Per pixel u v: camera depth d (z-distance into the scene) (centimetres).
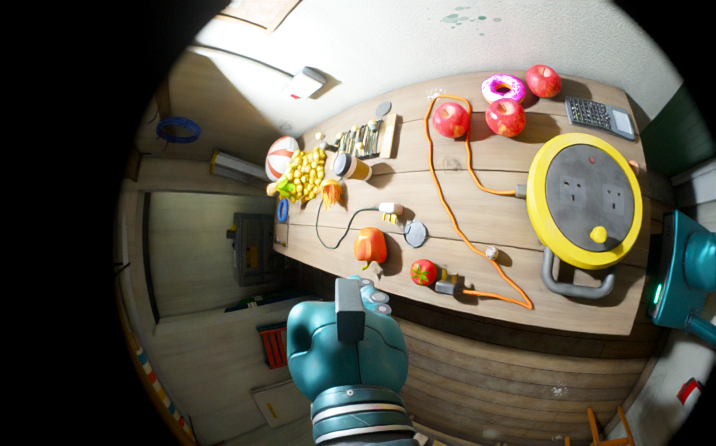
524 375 108.1
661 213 55.0
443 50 28.6
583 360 87.5
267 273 206.6
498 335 117.8
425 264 40.0
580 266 24.2
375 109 49.7
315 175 58.8
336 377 8.2
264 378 124.2
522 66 28.0
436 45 27.1
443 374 137.7
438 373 139.7
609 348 77.8
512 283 35.1
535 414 100.7
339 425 5.7
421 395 148.7
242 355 106.7
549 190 25.4
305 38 18.9
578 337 91.8
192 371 50.6
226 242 149.3
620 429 43.0
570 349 93.3
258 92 32.3
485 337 122.0
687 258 13.4
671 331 39.9
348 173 43.0
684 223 14.4
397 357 11.8
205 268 122.5
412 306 147.2
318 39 20.7
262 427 98.9
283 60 23.5
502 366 116.0
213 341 80.9
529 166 32.6
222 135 47.6
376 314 12.9
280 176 64.2
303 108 50.9
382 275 50.1
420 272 40.3
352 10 14.4
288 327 9.6
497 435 114.4
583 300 28.6
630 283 22.9
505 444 107.9
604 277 26.3
